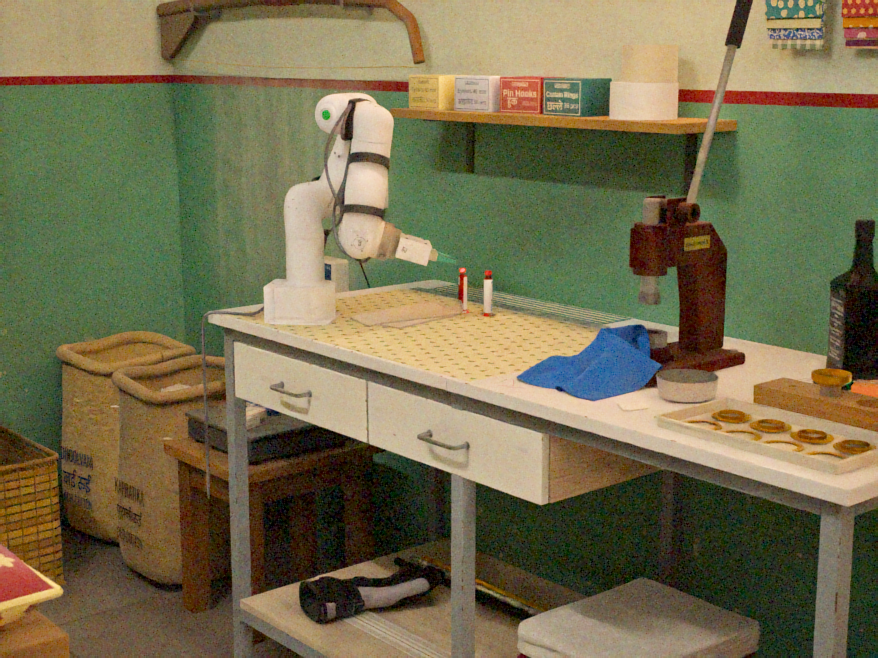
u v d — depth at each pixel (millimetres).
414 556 3279
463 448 2377
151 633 3379
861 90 2404
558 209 3013
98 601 3575
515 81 2904
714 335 2473
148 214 4229
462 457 2400
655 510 2911
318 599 2920
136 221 4206
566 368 2347
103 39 4044
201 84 4093
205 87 4078
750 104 2586
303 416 2774
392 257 2772
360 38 3473
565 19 2921
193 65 4114
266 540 4009
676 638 2430
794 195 2538
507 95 2926
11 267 3970
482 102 2977
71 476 3957
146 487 3569
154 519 3561
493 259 3199
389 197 3469
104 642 3329
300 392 2770
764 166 2580
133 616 3479
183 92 4180
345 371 2639
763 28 2542
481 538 3370
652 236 2319
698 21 2653
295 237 2804
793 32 2456
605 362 2322
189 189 4231
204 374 2973
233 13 3908
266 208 3913
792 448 1941
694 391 2178
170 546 3565
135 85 4133
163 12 4080
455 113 2977
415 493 3553
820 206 2498
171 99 4218
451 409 2406
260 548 3276
